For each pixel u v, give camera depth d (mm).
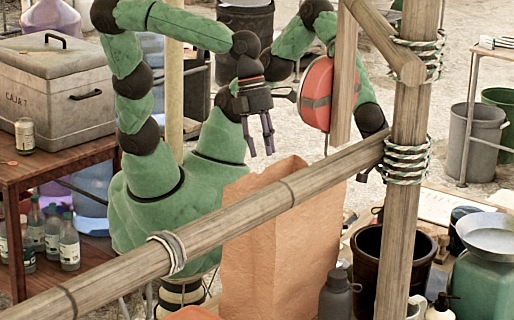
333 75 1581
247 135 2086
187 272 2486
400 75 1059
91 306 819
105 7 2100
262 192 1020
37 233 3461
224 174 2565
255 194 1014
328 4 2458
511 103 5226
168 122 2538
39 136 3129
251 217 989
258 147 5139
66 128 3134
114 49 2160
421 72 1061
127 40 2166
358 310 2107
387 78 6462
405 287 1244
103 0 2109
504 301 2020
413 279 2030
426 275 2061
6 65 3160
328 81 1579
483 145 4731
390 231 1210
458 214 2439
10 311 766
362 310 2092
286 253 1960
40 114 3094
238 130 2629
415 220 1211
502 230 2147
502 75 6686
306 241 2010
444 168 4993
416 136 1157
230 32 2072
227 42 2041
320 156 5065
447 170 4907
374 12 1265
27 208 3563
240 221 975
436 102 6031
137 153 2352
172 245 897
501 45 4527
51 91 3039
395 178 1182
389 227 1210
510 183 4851
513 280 2022
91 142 3228
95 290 822
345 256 2431
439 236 2412
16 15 7590
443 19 8197
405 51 1089
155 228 2444
